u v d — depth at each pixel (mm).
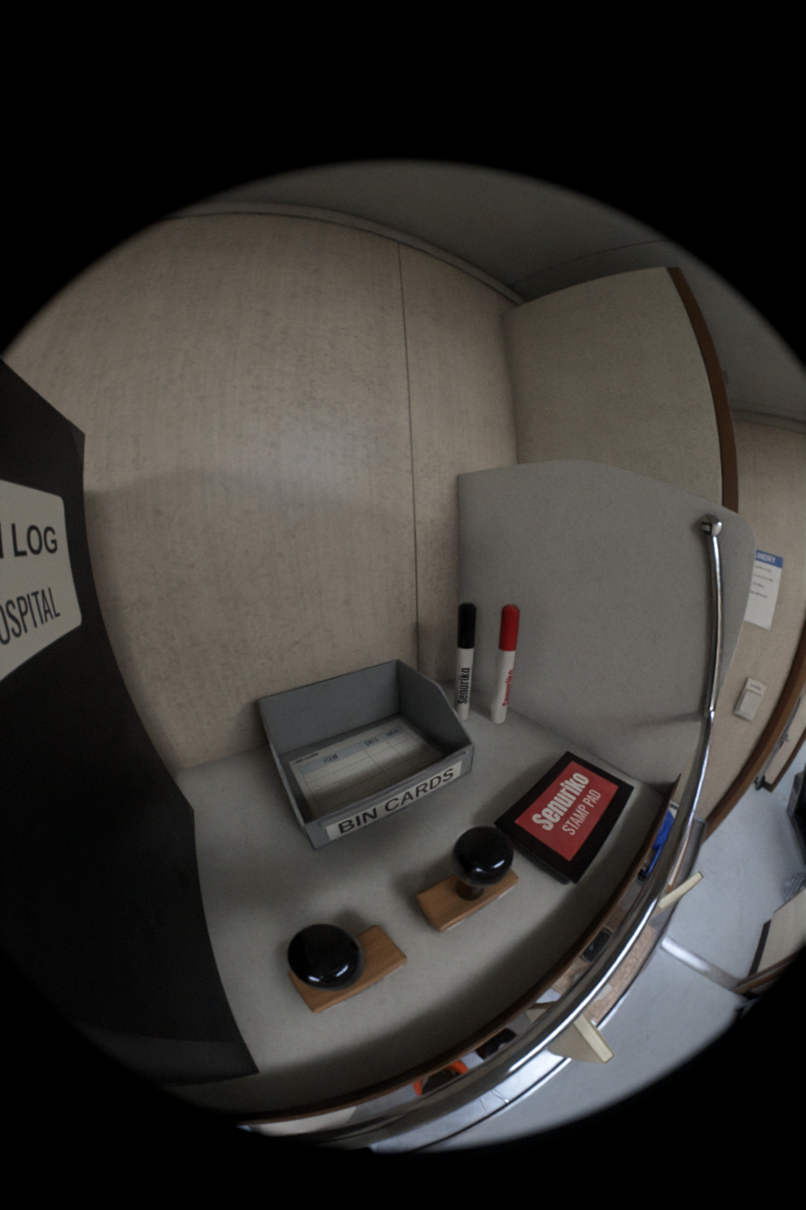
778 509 247
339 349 179
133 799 106
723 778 513
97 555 144
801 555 221
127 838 83
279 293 117
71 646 83
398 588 313
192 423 150
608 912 93
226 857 159
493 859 103
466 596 352
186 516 179
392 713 328
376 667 295
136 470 139
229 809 201
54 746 57
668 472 182
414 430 255
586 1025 123
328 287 133
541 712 292
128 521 152
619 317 115
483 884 102
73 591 88
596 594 210
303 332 154
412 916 130
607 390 191
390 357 205
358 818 184
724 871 727
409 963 101
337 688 278
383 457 251
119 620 171
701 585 129
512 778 231
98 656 111
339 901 139
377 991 85
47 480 51
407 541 299
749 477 293
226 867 151
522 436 319
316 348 169
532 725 298
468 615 265
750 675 435
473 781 233
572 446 266
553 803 184
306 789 224
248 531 213
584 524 200
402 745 275
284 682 277
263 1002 69
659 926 312
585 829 156
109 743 102
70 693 77
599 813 165
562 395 241
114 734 110
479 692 370
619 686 208
